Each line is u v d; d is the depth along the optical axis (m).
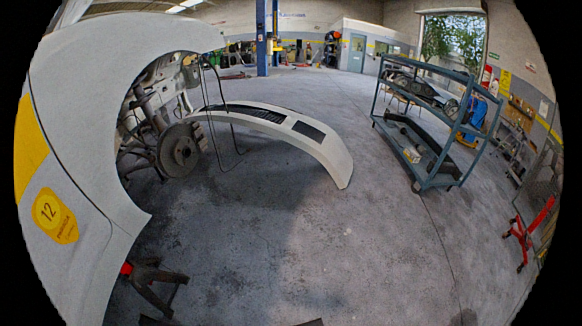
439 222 0.815
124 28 0.188
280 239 0.826
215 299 0.537
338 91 3.384
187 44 0.450
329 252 0.762
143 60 0.295
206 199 1.019
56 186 0.092
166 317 0.391
